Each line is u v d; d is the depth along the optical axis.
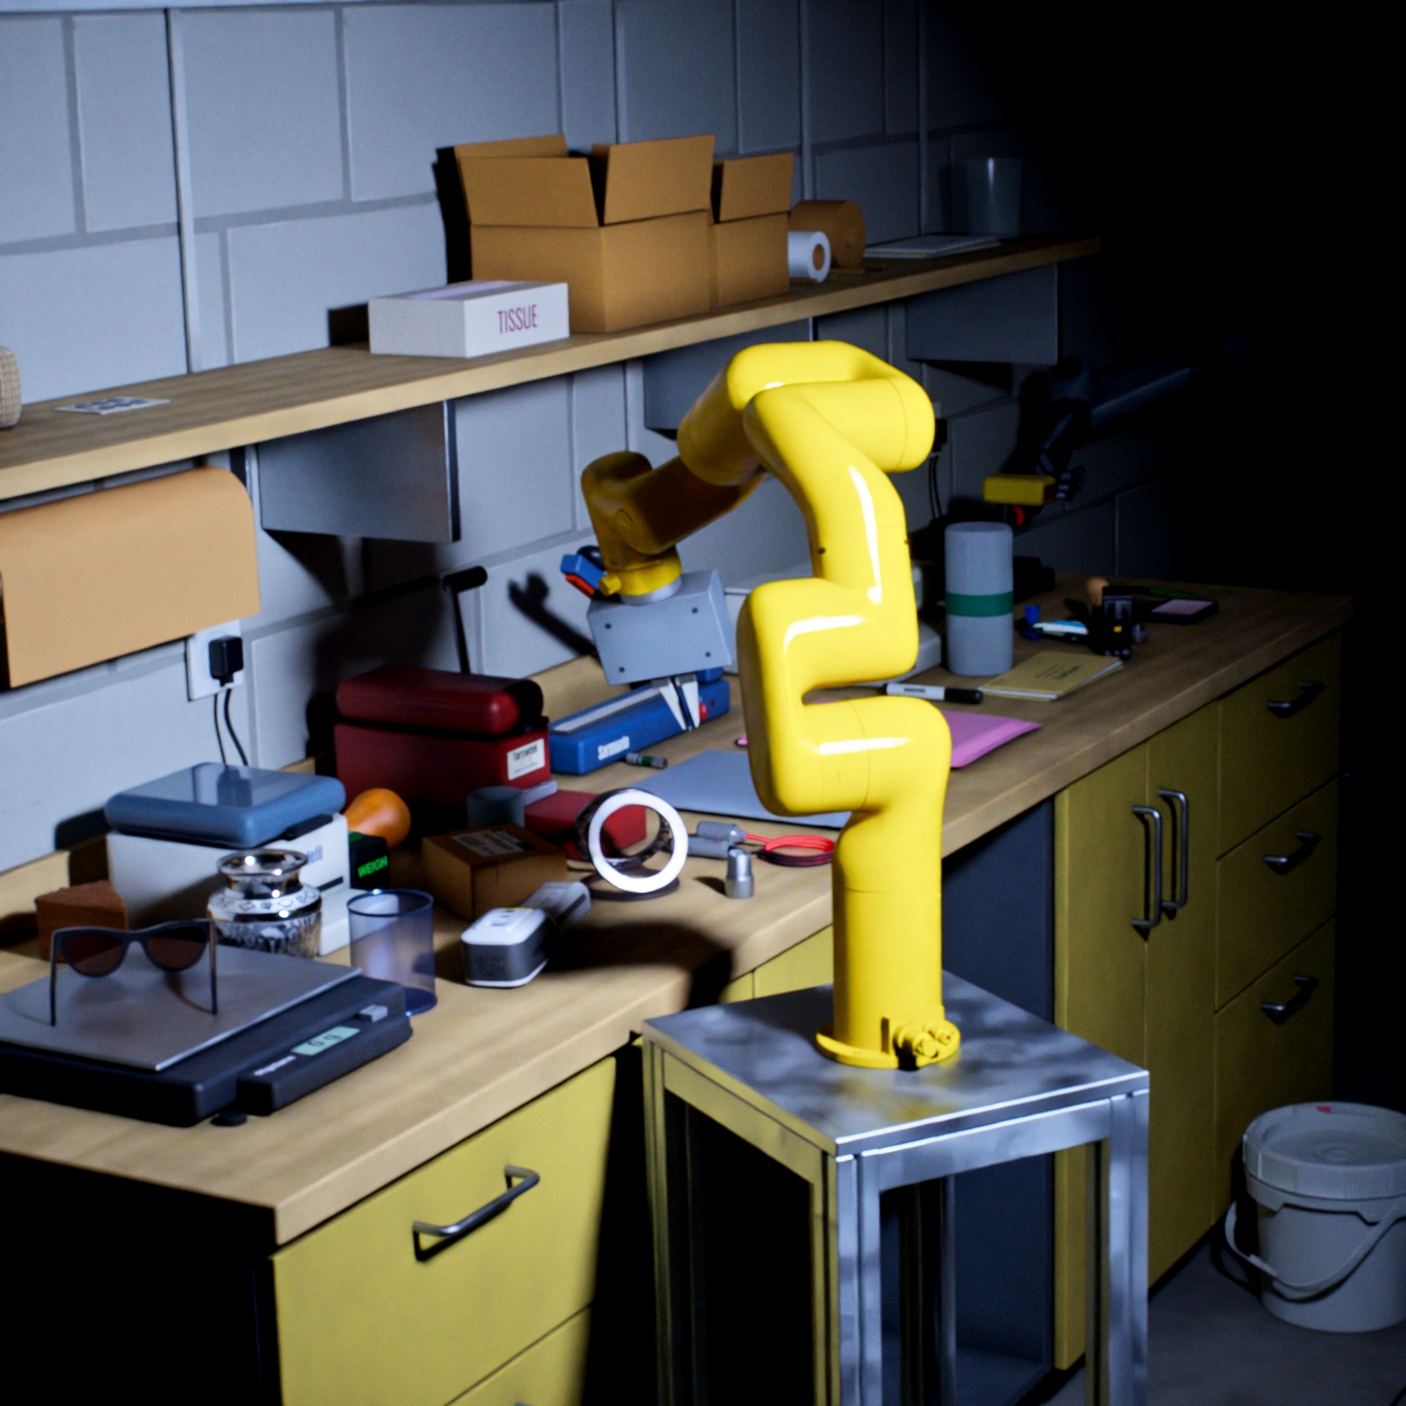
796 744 2.626
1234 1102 4.400
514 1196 2.665
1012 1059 2.716
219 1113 2.608
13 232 3.032
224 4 3.203
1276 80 6.094
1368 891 5.785
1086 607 4.583
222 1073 2.590
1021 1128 2.627
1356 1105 4.387
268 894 2.917
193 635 3.310
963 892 3.835
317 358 3.370
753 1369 3.172
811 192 4.458
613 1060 2.869
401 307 3.377
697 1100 2.764
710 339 3.672
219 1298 2.471
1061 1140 2.649
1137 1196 2.698
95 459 2.740
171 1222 2.467
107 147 3.139
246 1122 2.586
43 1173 2.524
